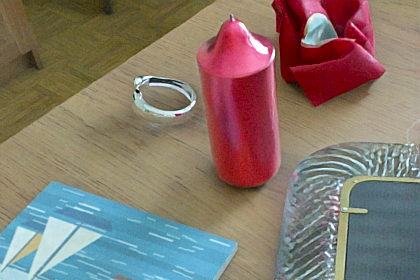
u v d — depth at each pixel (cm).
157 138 62.8
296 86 67.3
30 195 58.4
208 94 50.5
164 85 67.1
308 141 61.5
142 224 54.4
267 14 76.8
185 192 57.8
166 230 53.8
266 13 77.0
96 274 51.1
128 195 57.8
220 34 48.4
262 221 55.0
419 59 69.4
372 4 77.2
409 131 61.8
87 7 226.3
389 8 76.4
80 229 54.4
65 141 63.2
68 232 54.2
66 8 226.4
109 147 62.3
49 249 53.1
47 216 55.5
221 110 50.8
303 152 60.5
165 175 59.3
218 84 49.0
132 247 52.8
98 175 59.8
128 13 222.6
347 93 66.1
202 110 65.4
